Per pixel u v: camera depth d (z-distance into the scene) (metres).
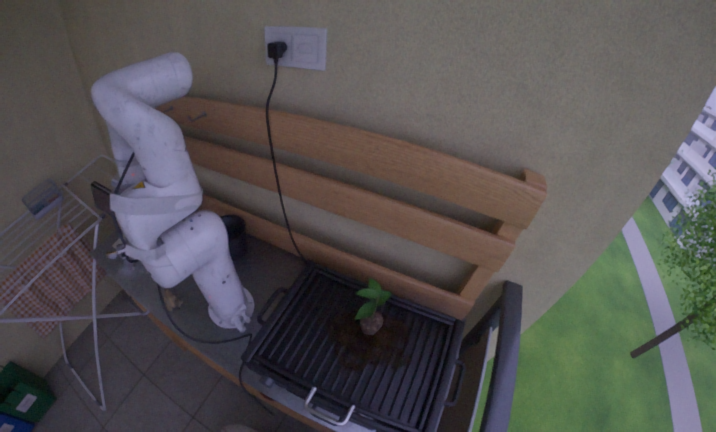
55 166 0.949
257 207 0.889
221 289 0.560
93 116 1.062
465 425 0.515
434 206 0.606
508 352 0.500
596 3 0.238
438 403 0.474
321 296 0.652
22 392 0.753
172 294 0.662
